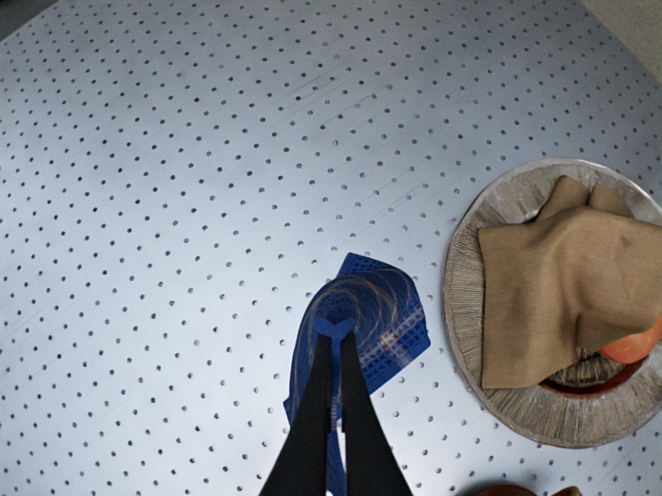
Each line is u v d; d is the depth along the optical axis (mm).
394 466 119
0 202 574
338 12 641
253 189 568
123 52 634
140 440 490
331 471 196
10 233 561
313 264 554
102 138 594
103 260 548
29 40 654
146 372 512
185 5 655
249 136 588
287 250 547
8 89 628
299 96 602
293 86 607
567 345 483
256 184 570
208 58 624
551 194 534
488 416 491
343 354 166
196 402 502
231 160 579
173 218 561
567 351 482
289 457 123
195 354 517
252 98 603
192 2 656
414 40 625
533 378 447
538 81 605
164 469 481
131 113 603
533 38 627
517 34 629
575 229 449
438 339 516
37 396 503
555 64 614
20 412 497
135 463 483
